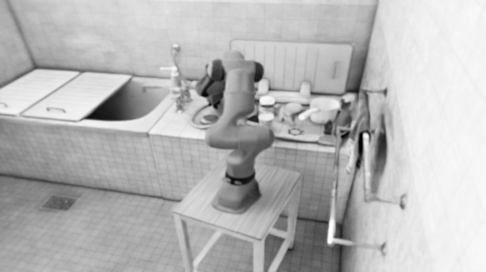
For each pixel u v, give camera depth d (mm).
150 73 2781
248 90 1409
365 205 1465
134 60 2739
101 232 2271
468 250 505
